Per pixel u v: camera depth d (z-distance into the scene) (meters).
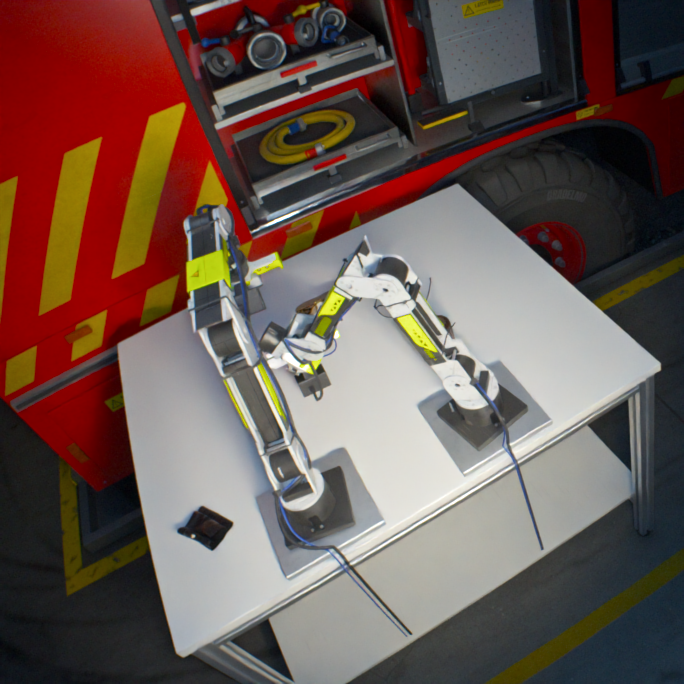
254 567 1.089
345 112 2.255
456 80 2.176
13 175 1.329
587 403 1.362
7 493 2.103
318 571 1.089
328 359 1.481
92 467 1.916
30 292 1.507
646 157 2.858
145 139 1.525
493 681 1.683
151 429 1.331
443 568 1.705
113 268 1.648
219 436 1.316
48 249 1.488
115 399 1.841
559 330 1.525
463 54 2.133
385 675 1.690
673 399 2.416
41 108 1.299
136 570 1.899
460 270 1.704
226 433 1.322
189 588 1.051
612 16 2.269
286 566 1.076
